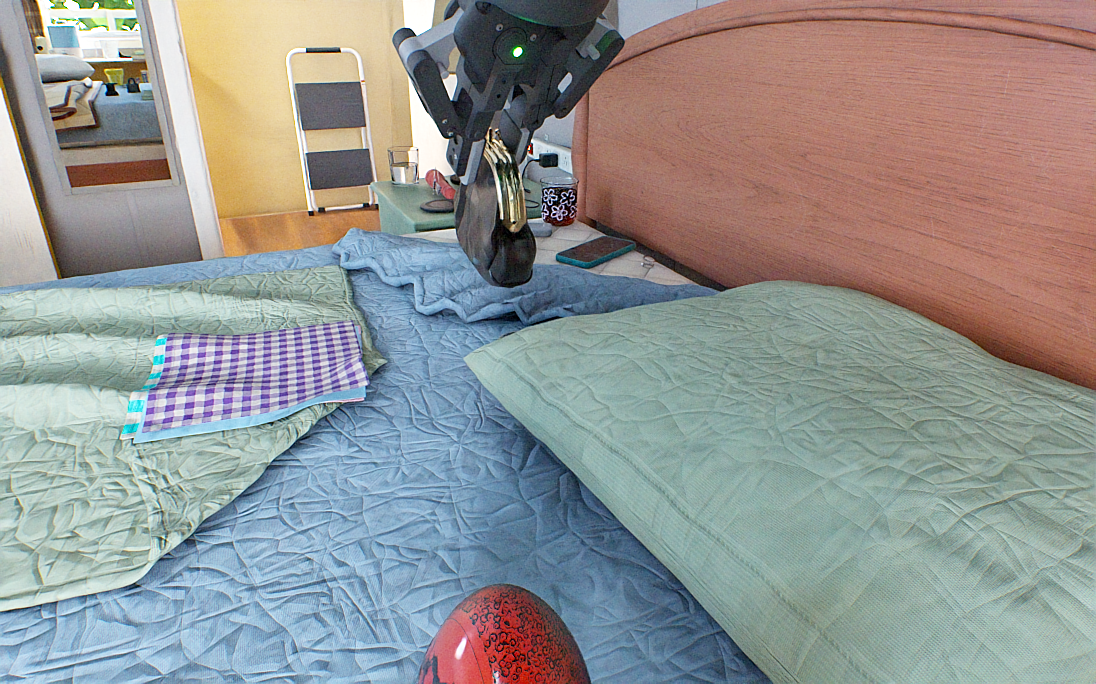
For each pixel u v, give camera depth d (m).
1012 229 0.671
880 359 0.533
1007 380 0.520
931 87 0.720
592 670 0.431
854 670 0.325
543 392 0.582
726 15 0.981
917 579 0.331
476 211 0.407
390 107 3.762
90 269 2.306
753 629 0.381
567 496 0.590
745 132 0.991
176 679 0.417
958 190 0.715
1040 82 0.622
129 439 0.640
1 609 0.454
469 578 0.498
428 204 1.517
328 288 1.015
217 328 0.877
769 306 0.644
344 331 0.866
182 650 0.437
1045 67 0.616
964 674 0.296
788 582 0.366
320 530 0.541
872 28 0.771
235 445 0.634
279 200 3.680
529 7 0.292
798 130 0.900
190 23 3.178
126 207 2.287
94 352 0.789
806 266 0.932
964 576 0.325
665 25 1.113
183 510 0.543
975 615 0.311
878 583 0.338
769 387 0.484
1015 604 0.310
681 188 1.157
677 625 0.464
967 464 0.392
